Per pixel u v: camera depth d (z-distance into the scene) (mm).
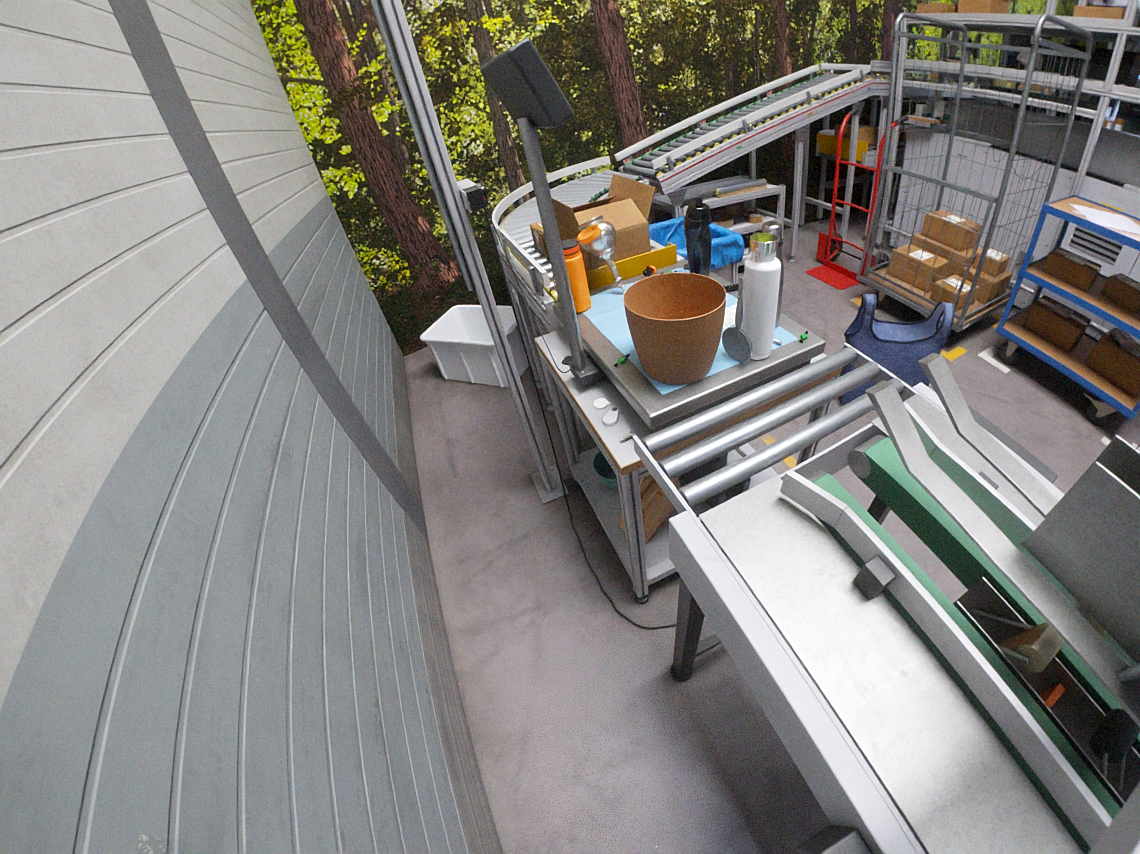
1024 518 431
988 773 292
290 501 815
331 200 2192
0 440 240
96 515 339
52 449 302
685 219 1087
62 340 342
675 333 771
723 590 566
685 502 691
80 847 163
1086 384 1275
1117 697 198
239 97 1088
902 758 344
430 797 760
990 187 1864
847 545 559
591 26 2004
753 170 2848
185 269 653
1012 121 1506
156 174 589
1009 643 389
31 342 295
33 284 304
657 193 2727
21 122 275
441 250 2638
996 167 1762
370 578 1055
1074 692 309
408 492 1778
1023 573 317
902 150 2555
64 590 267
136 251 513
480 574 1609
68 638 251
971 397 1647
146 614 360
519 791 1026
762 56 2358
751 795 892
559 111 591
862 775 349
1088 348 1403
